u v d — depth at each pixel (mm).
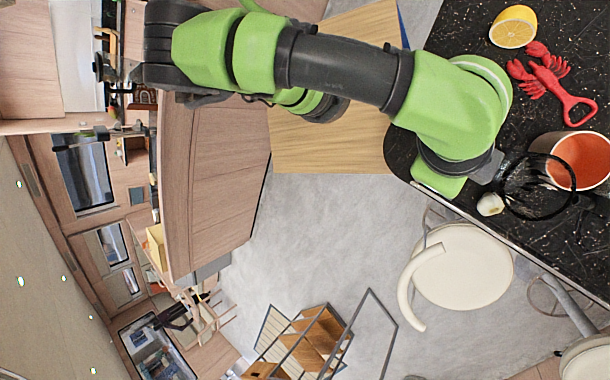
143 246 1600
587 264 233
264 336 2973
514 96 252
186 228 1416
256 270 2516
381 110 112
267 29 87
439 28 284
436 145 120
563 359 463
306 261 1987
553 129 232
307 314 2109
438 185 174
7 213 1005
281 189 1930
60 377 831
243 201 1871
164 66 111
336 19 508
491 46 251
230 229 1915
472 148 99
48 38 1206
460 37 271
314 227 1828
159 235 1401
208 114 1114
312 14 1216
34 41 1146
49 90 1381
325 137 630
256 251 2399
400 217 1392
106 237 4545
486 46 255
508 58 242
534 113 242
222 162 1416
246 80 103
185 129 1039
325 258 1848
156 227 1448
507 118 266
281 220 2029
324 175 1649
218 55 90
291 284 2208
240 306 3116
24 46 1112
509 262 499
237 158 1525
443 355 1403
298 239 1969
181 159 1115
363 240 1596
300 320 1935
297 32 93
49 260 1580
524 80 236
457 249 574
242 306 3073
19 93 1217
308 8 1158
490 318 1148
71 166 3213
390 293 1566
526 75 231
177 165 1110
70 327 1369
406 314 580
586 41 180
